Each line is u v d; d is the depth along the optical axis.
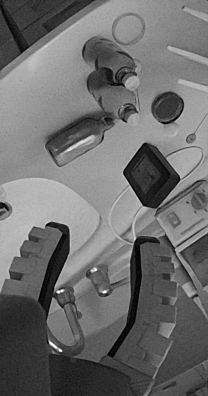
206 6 0.352
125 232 0.639
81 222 0.695
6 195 0.681
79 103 0.396
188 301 0.655
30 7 0.541
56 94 0.375
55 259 0.150
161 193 0.447
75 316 0.670
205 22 0.369
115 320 0.702
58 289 0.700
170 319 0.124
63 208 0.739
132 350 0.112
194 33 0.377
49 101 0.379
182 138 0.510
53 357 0.095
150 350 0.112
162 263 0.149
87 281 0.726
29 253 0.150
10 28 0.548
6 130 0.384
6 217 0.705
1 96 0.349
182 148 0.525
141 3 0.326
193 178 0.598
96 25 0.329
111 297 0.729
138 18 0.337
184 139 0.513
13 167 0.428
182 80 0.354
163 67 0.401
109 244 0.648
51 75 0.355
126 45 0.356
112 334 0.700
